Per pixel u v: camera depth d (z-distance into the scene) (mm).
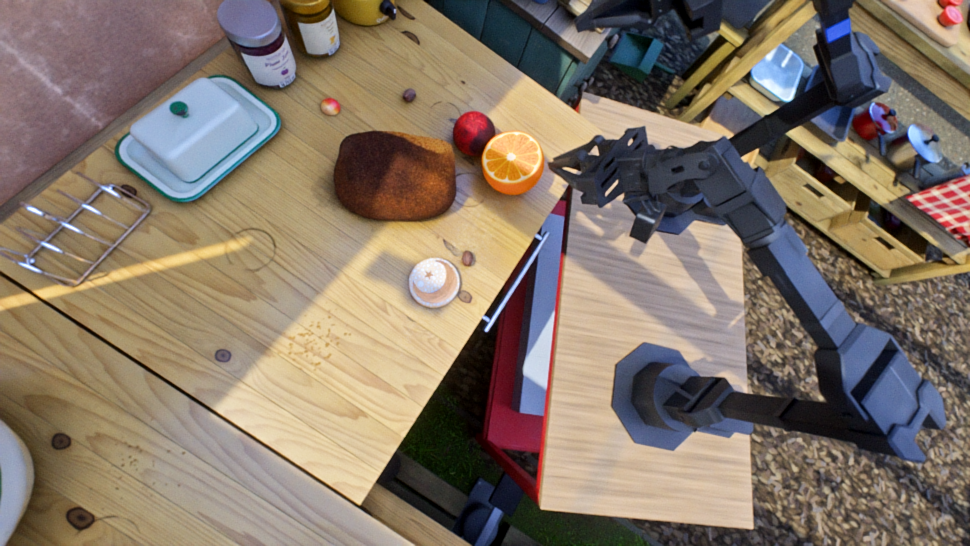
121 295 491
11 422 436
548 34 786
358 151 536
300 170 584
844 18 434
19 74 458
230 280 524
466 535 1230
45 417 444
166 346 488
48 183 534
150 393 472
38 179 533
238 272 529
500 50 903
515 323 1370
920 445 1829
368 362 537
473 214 631
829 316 407
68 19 467
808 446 1689
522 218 650
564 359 790
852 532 1631
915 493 1752
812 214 1917
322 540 474
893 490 1731
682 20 357
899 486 1744
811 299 406
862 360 400
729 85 1622
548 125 711
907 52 1246
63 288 479
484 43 912
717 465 807
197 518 452
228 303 516
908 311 2034
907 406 401
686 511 767
